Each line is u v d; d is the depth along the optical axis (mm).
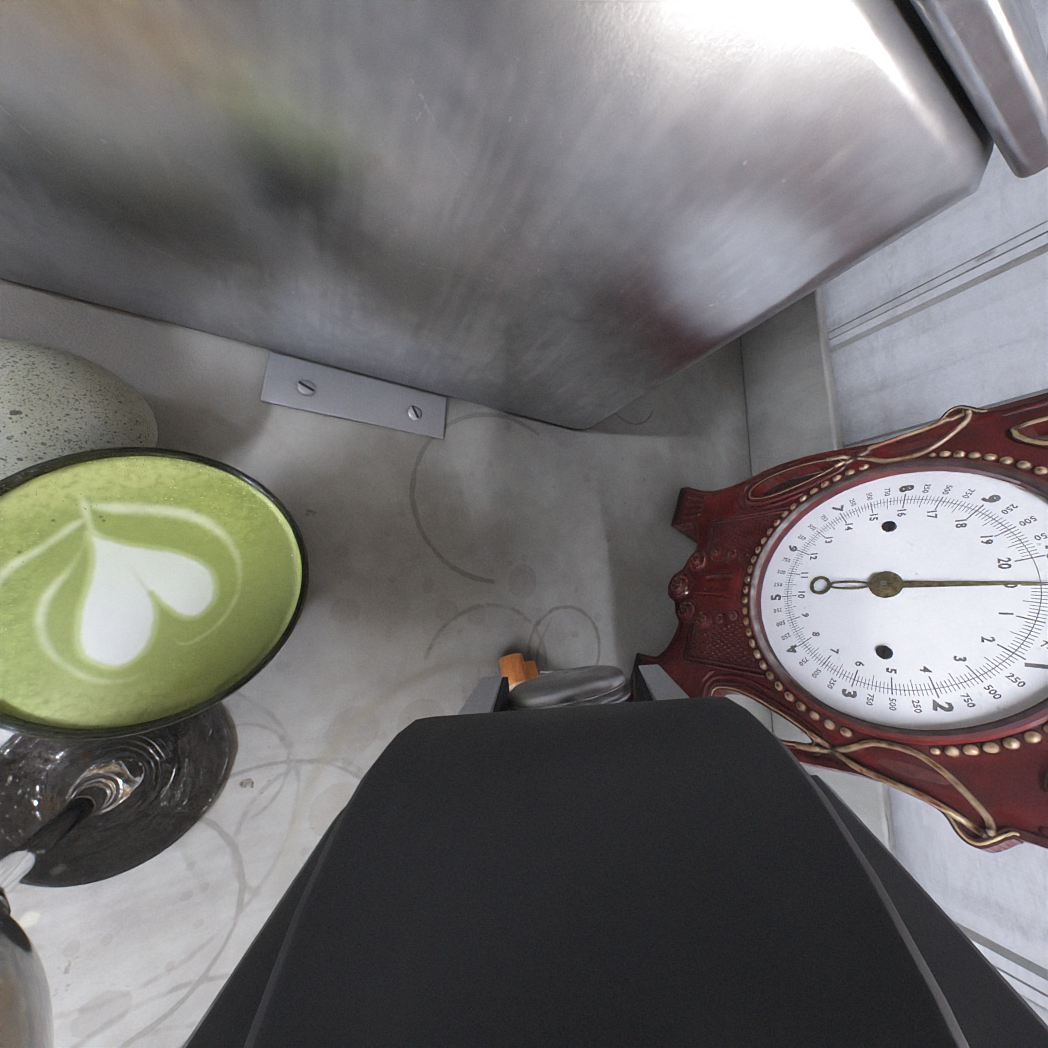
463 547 261
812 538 248
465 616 254
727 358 446
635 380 244
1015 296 288
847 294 388
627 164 122
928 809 295
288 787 197
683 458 382
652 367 230
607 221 141
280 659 204
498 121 112
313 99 108
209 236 151
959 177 124
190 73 103
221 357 213
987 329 299
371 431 245
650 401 373
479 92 106
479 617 259
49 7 92
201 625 125
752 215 138
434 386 256
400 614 236
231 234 150
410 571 243
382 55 99
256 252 158
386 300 182
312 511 222
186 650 123
